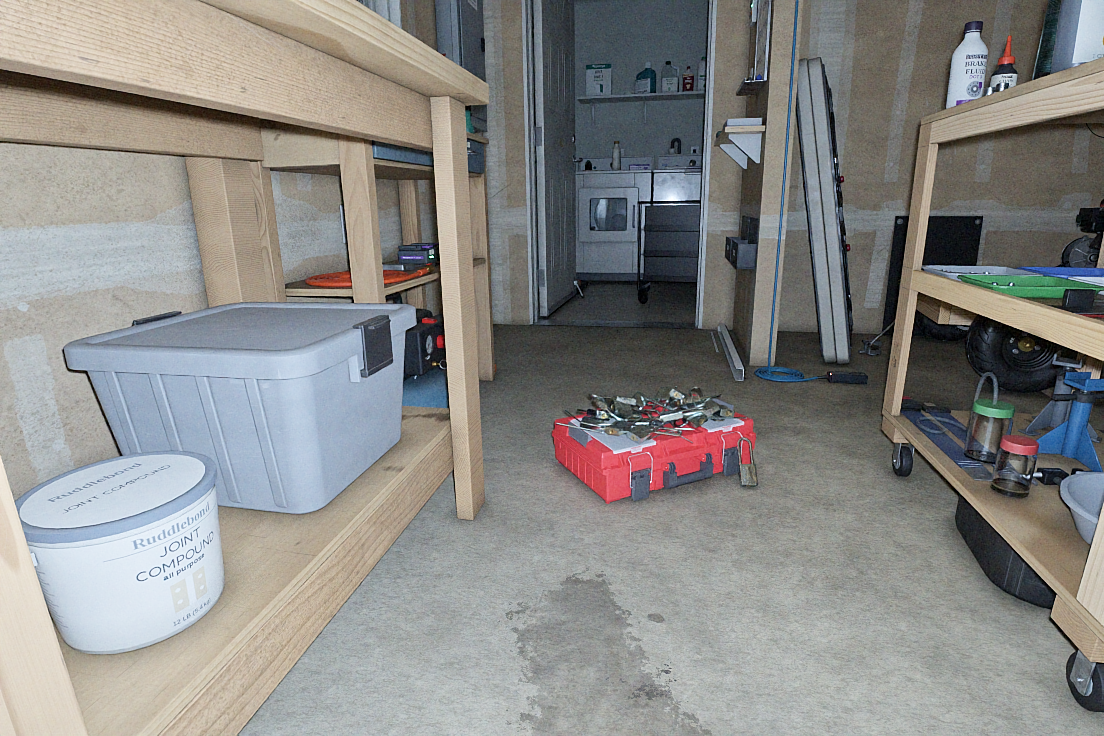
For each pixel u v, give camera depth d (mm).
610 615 972
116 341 873
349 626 954
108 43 442
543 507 1326
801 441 1660
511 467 1532
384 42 721
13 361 882
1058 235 2690
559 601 1009
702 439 1418
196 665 573
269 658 665
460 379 1189
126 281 1075
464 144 1131
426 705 798
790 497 1347
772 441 1664
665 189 4663
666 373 2346
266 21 599
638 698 804
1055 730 725
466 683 835
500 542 1191
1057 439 1135
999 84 1033
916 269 1303
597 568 1099
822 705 782
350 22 643
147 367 793
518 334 3096
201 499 623
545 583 1058
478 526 1252
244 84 592
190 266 1224
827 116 2209
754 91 2417
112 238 1042
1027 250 2734
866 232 2859
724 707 785
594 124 5360
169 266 1170
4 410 871
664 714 777
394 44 747
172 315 1027
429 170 1631
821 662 858
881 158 2758
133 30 463
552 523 1259
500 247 3248
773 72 2131
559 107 3499
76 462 990
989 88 1072
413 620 967
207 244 1223
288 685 833
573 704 796
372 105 852
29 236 898
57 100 800
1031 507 966
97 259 1015
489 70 3007
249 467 844
